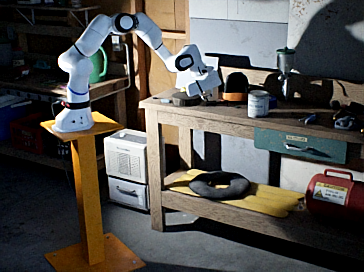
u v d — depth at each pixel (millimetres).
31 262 3205
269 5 3190
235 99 3128
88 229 3058
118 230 3531
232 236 3420
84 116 2831
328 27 2995
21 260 3228
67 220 3677
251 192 3293
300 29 3083
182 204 3326
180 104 3114
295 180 3356
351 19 2917
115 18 2783
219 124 3001
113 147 3655
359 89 2917
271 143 2838
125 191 3682
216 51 3477
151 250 3292
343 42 2973
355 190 2809
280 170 3394
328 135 2643
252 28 3294
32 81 3858
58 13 4251
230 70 3307
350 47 2960
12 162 4683
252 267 3092
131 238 3431
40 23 4390
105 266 3121
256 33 3290
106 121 2948
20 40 4469
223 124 2987
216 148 3708
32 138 4161
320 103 3061
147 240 3403
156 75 3920
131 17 2779
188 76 3437
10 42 4242
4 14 4586
